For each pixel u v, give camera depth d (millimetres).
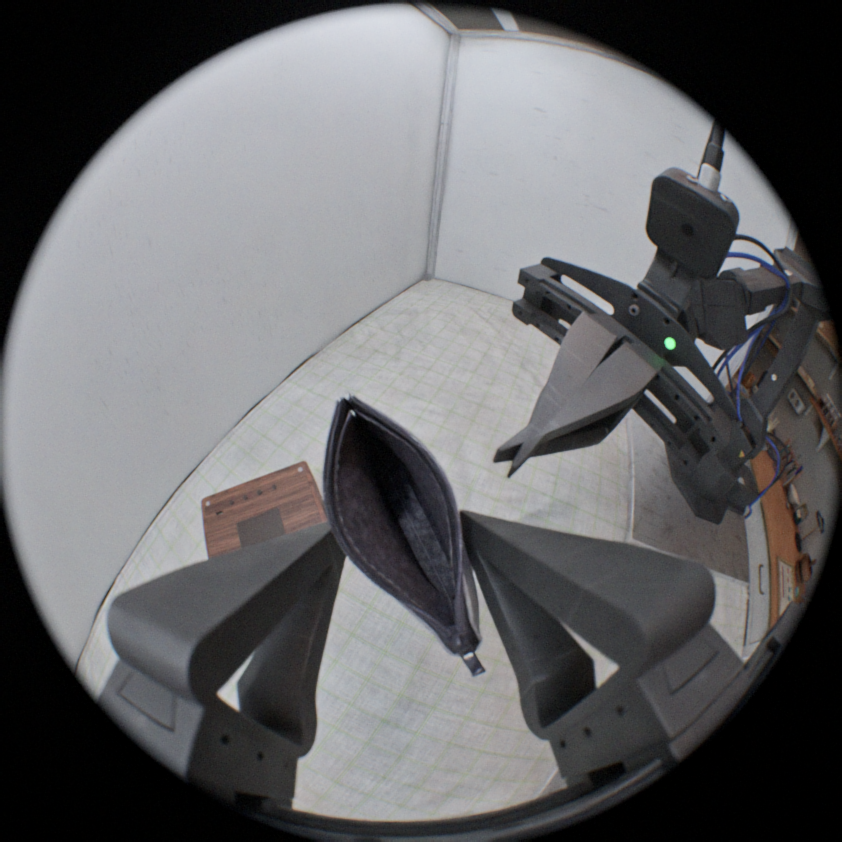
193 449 306
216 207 185
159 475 259
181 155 102
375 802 82
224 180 170
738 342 124
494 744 142
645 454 377
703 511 293
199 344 264
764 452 526
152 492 250
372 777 109
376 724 158
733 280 107
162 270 171
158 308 188
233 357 326
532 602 60
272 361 400
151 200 110
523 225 555
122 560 195
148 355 198
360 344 519
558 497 338
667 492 329
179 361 243
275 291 345
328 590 66
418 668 204
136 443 215
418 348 521
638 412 123
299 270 364
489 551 68
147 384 209
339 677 189
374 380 454
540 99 268
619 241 455
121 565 192
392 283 627
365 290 549
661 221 75
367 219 433
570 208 463
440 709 174
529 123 336
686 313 107
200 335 260
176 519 264
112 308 133
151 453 240
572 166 378
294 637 50
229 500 250
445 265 734
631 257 465
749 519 445
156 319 192
